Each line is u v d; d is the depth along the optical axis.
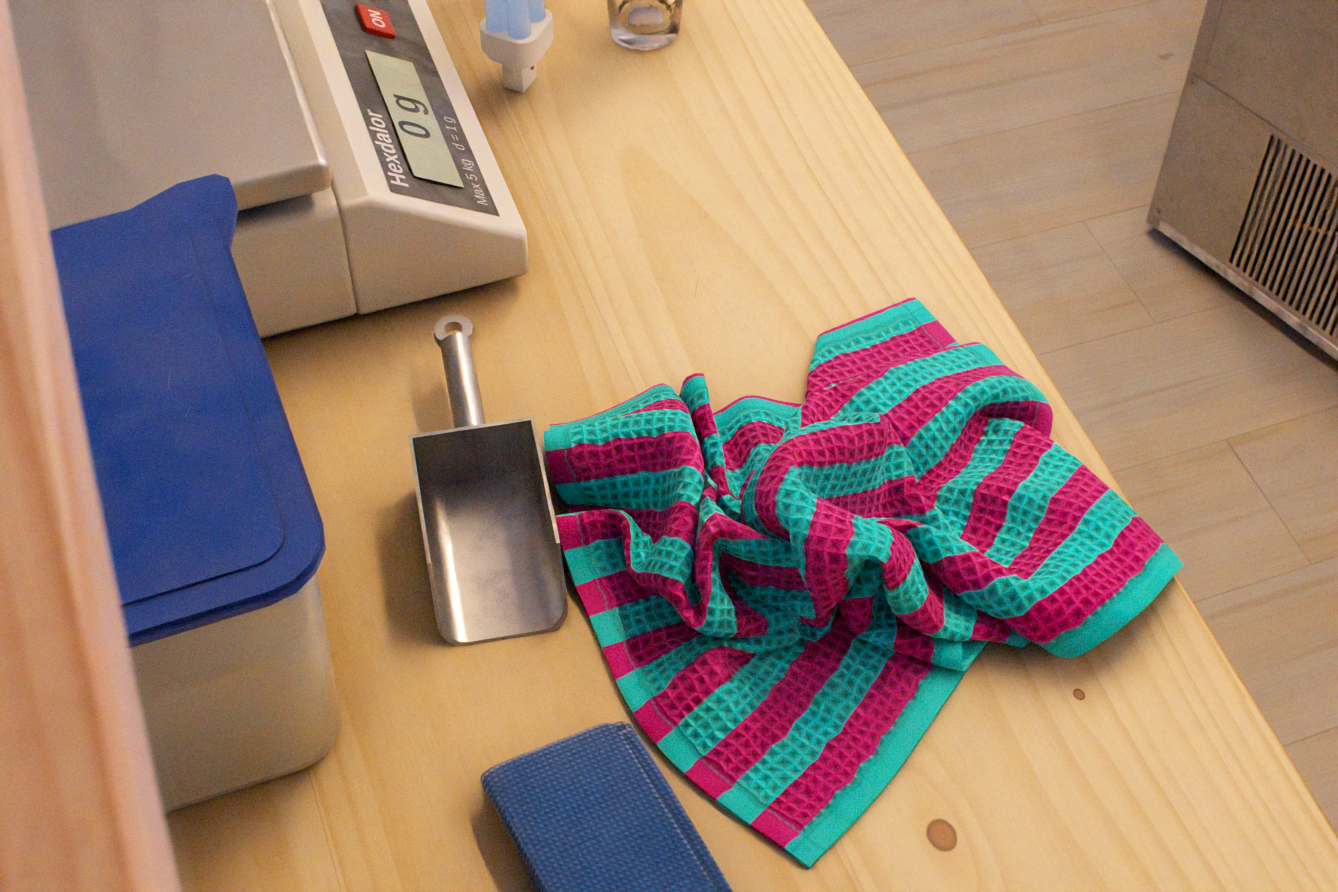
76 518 0.189
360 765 0.735
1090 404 2.036
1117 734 0.742
